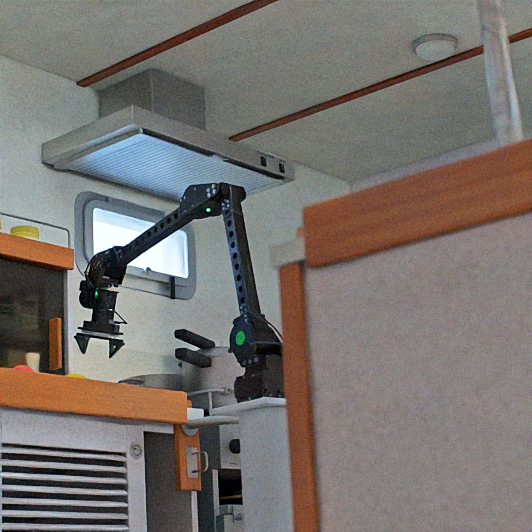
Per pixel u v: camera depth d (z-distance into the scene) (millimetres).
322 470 1401
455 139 4337
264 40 3465
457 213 1322
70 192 3557
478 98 3967
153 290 3732
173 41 3413
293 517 1400
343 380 1405
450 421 1298
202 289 3922
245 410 2413
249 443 2389
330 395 1414
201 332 3871
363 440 1370
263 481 2353
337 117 4077
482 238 1313
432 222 1342
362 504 1354
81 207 3570
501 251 1294
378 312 1389
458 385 1300
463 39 3516
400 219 1373
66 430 2532
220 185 2637
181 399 2799
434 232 1341
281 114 4026
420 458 1315
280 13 3302
